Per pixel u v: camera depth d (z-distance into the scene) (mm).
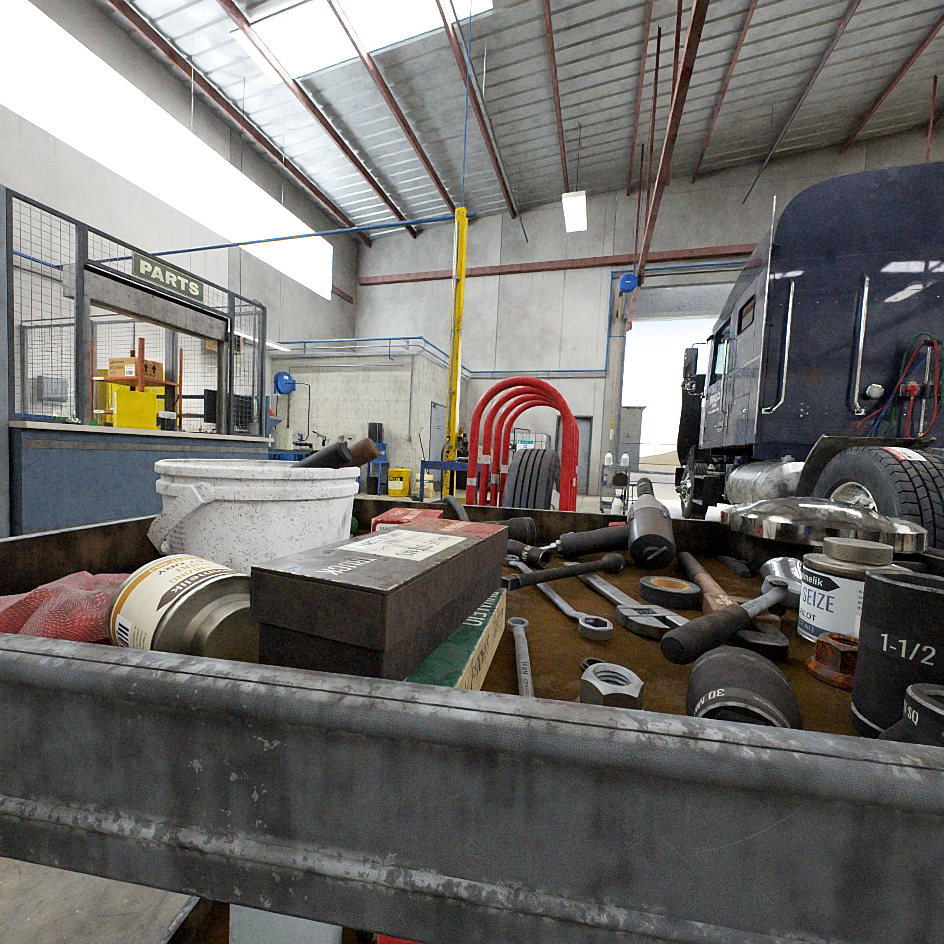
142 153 6882
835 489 2667
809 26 6783
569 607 436
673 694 294
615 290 10832
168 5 6218
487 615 318
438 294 12238
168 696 172
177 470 419
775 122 8734
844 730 262
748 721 245
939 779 138
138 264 3191
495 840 162
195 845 178
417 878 166
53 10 5748
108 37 6380
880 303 3846
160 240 7300
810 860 147
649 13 6305
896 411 3842
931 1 6437
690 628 312
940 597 226
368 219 11733
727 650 251
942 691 195
